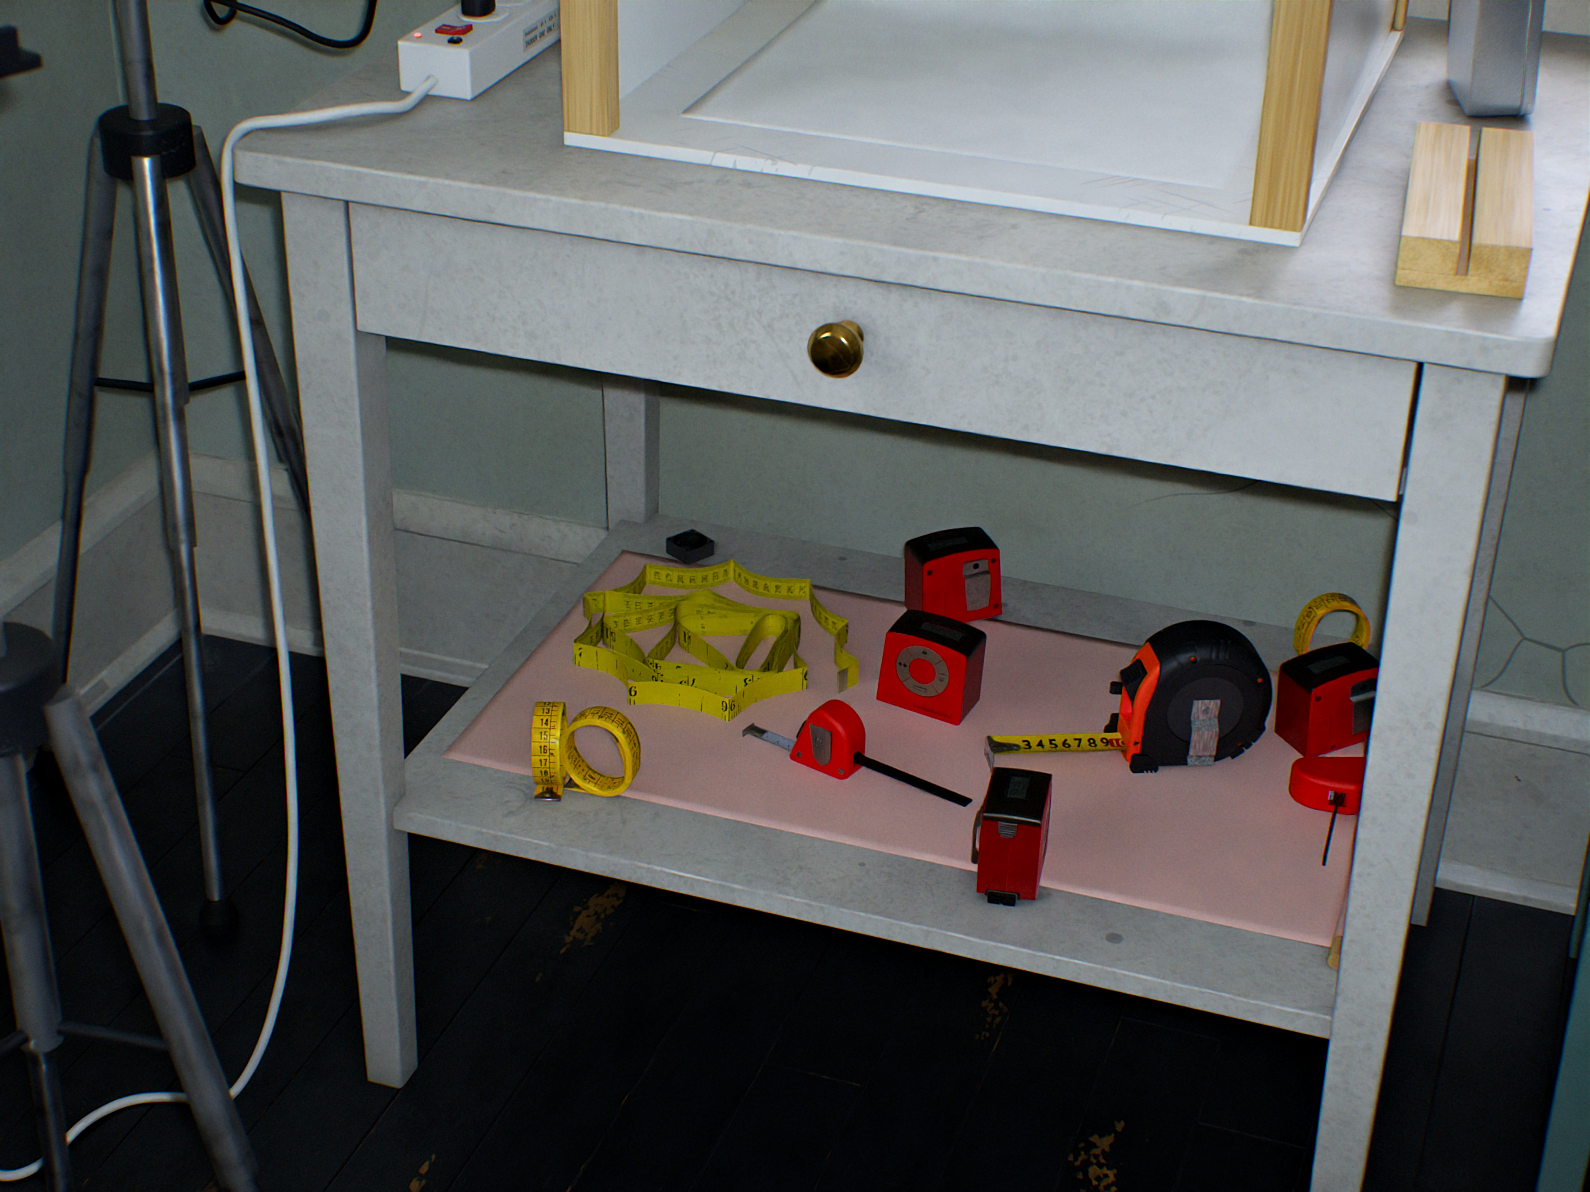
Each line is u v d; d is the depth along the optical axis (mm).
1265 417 1465
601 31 1561
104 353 2385
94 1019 2028
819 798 1871
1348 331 1401
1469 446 1433
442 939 2127
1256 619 2195
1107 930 1738
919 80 1704
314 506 1724
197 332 2427
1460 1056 2023
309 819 2276
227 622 2547
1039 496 2209
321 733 2400
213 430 2474
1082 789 1888
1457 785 2185
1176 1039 2033
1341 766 1870
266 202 2334
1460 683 2053
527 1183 1874
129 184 2375
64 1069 1975
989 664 2043
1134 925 1744
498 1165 1890
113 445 2427
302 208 1616
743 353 1559
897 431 2226
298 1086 1962
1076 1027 2044
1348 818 1861
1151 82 1710
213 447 2484
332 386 1672
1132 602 2137
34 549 2321
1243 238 1486
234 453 2479
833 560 2190
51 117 2241
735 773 1897
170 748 2372
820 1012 2053
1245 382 1459
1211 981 1692
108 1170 1878
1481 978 2111
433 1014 2041
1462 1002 2083
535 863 2224
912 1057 2007
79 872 2200
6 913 1332
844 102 1661
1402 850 1569
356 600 1750
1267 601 2183
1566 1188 1843
